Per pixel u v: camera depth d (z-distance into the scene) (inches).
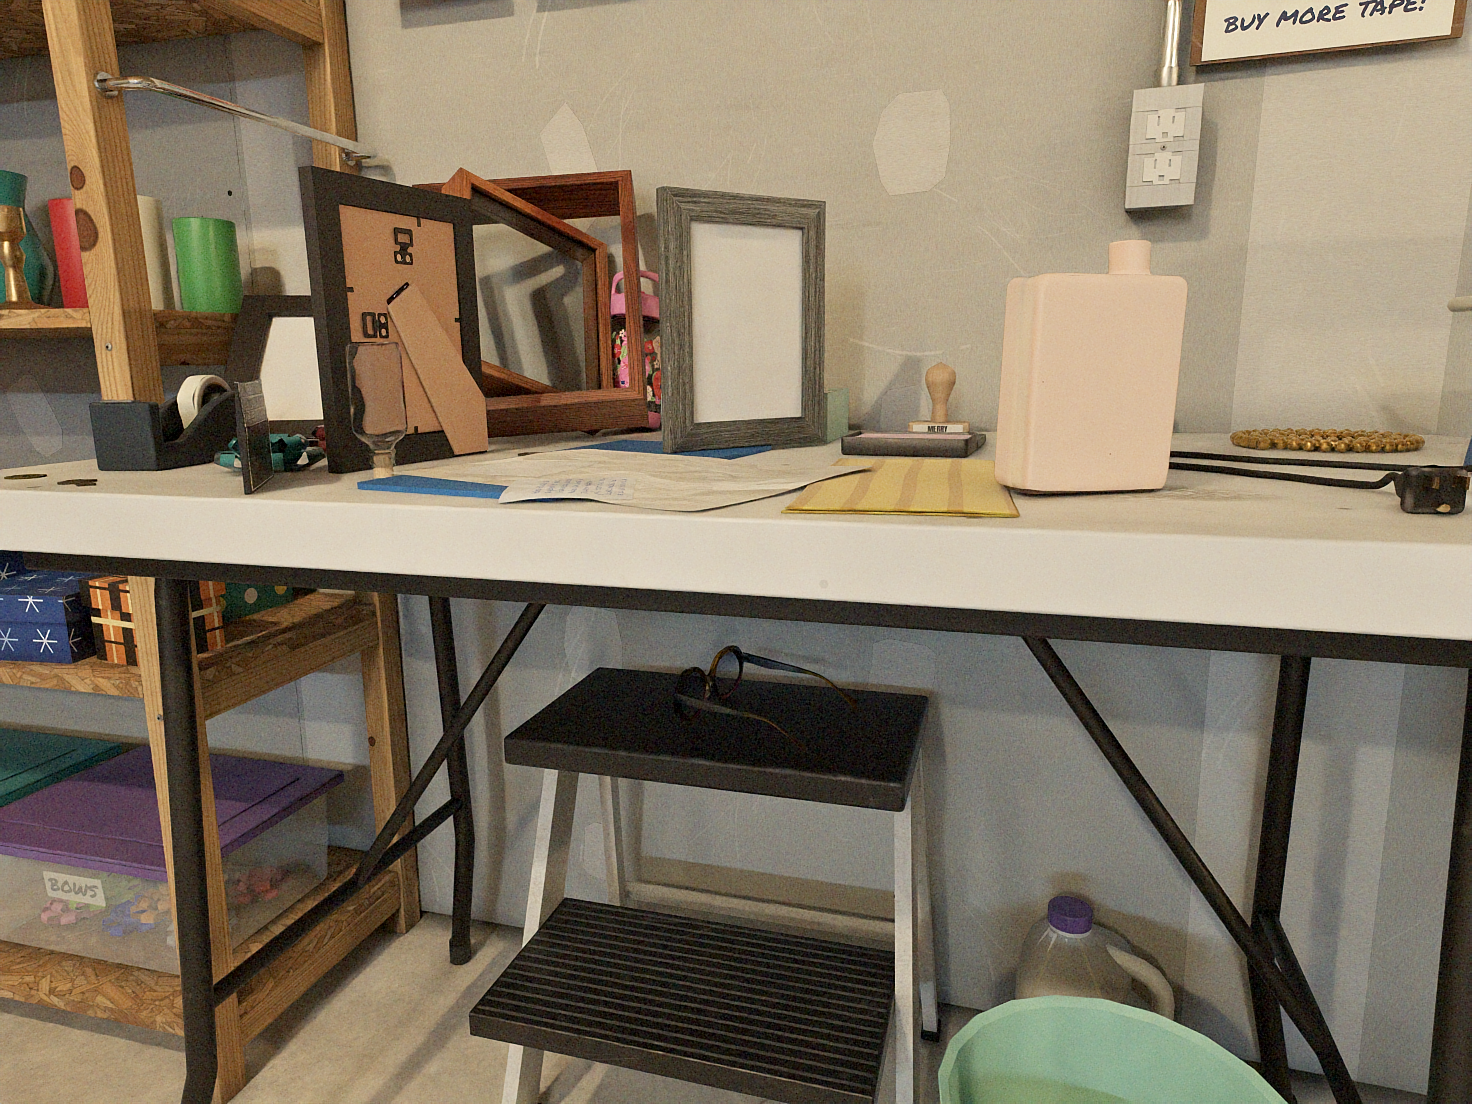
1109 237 39.98
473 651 52.98
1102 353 22.66
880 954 38.66
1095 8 38.61
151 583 38.85
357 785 57.08
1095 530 19.10
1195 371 40.00
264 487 27.10
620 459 31.43
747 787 35.05
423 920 57.34
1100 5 38.54
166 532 25.89
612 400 38.38
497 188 41.81
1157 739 43.25
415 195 32.03
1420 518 19.86
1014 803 45.72
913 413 43.61
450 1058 46.16
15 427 59.47
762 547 21.09
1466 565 17.32
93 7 35.34
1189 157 37.06
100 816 49.10
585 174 42.87
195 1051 34.03
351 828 57.83
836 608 23.24
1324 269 38.01
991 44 39.91
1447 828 40.58
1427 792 40.53
